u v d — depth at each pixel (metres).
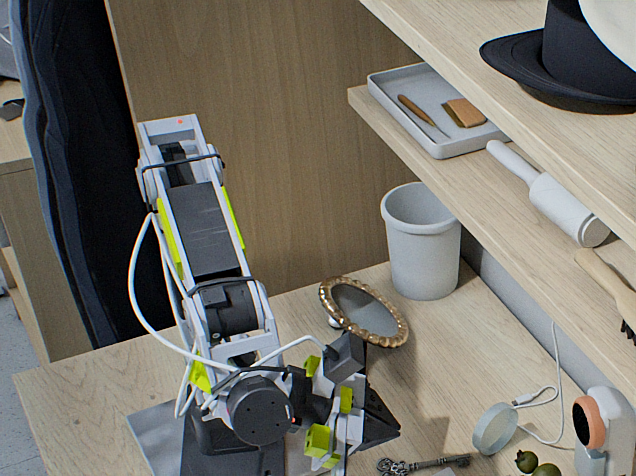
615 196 0.868
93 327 1.808
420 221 1.784
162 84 1.529
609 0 0.801
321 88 1.658
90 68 1.517
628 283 1.262
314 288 1.769
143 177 1.236
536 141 0.937
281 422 1.139
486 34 1.084
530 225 1.346
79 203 1.618
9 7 1.580
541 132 0.942
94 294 1.771
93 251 1.669
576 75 0.983
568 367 1.634
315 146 1.708
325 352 1.191
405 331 1.653
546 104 0.980
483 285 1.792
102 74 1.528
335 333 1.685
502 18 1.114
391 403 1.570
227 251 1.208
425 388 1.597
